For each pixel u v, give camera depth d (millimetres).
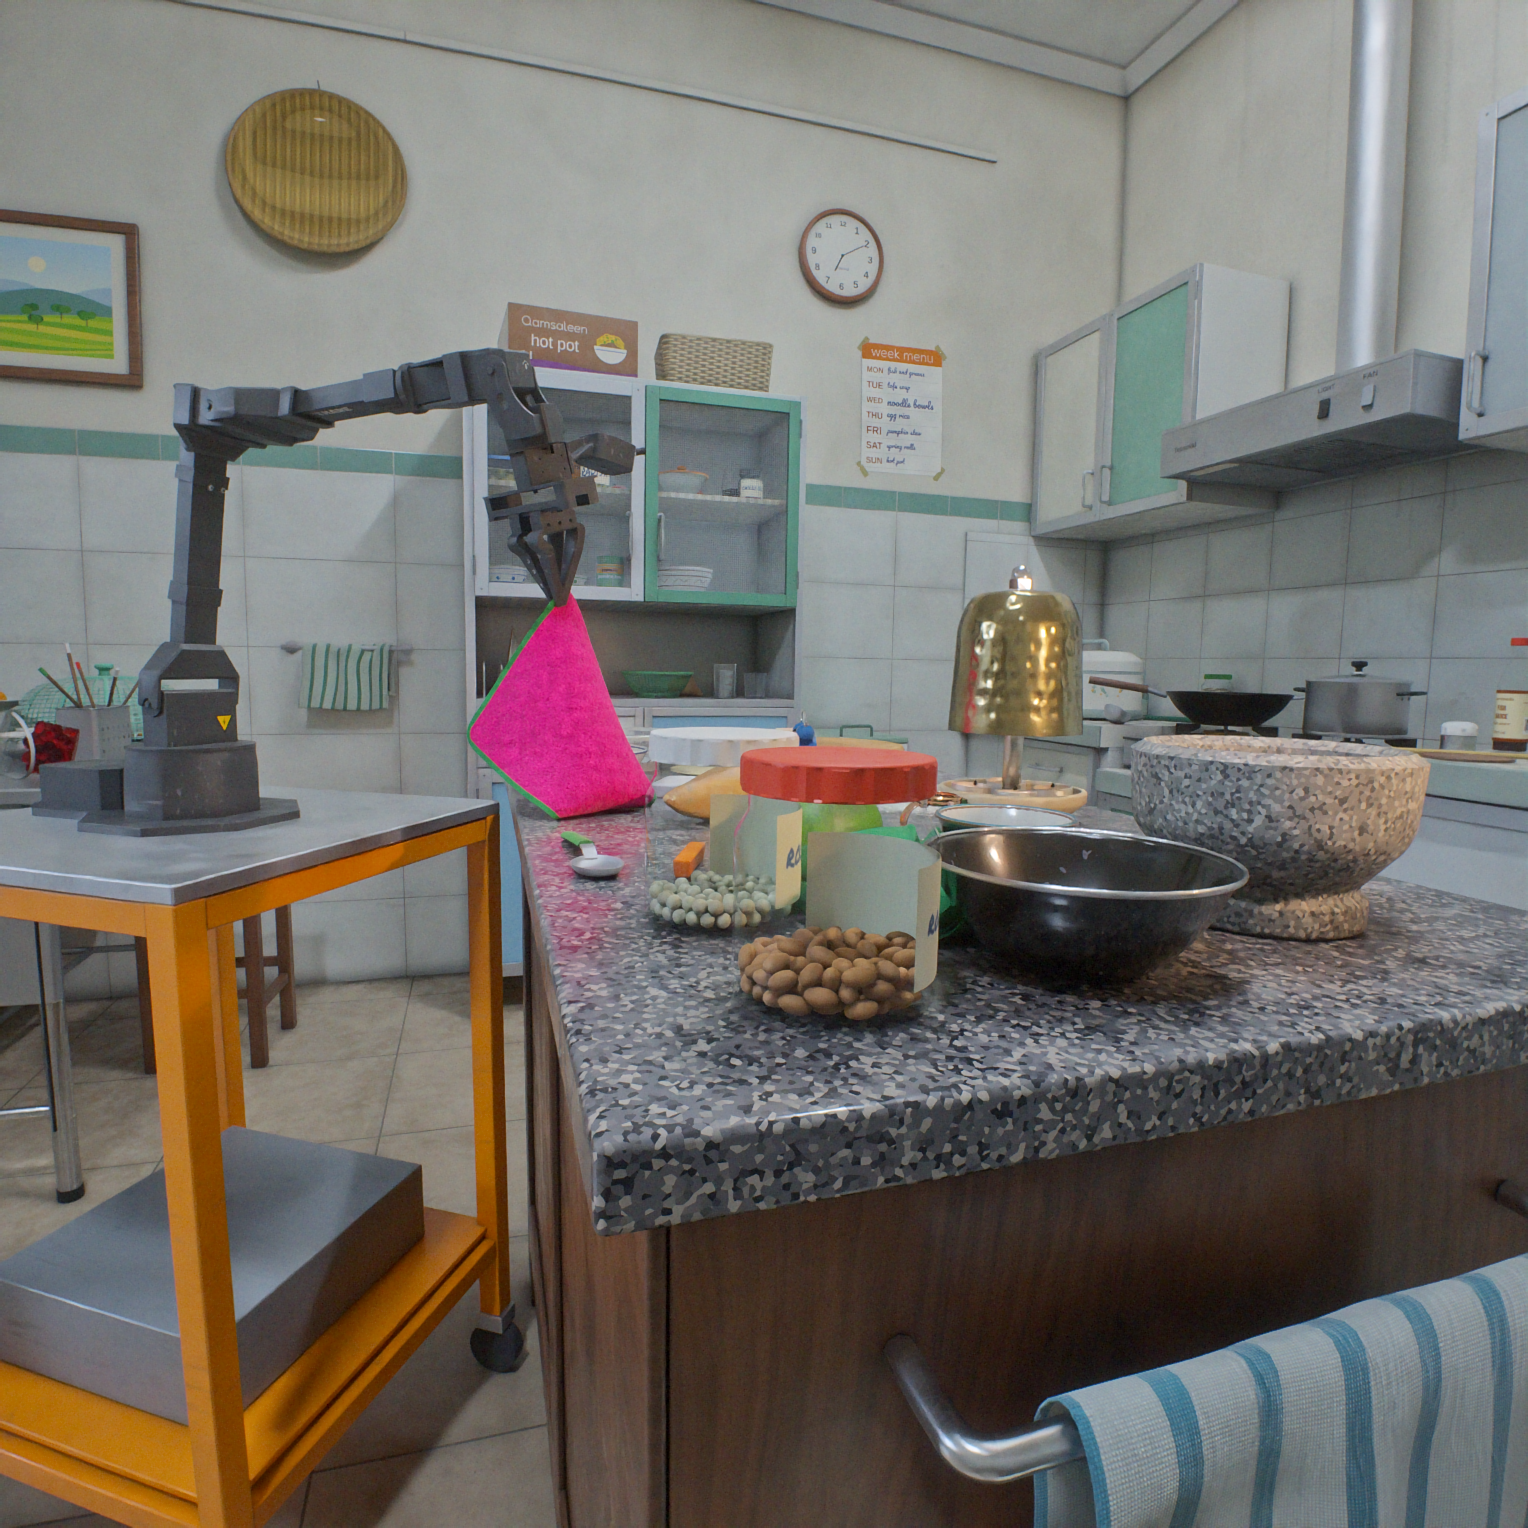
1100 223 3115
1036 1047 336
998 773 2988
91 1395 857
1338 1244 408
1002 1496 363
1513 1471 357
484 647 2641
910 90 2854
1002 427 3087
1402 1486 333
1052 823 652
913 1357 325
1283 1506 320
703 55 2649
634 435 2307
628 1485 355
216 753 907
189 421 842
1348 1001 385
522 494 2380
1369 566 2271
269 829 897
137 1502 761
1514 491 1930
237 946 2537
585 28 2541
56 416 2266
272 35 2310
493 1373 1179
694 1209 273
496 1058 1134
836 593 2968
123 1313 840
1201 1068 329
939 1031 350
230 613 2439
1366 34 2002
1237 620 2687
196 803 897
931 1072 314
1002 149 2973
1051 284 3083
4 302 2190
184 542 894
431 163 2463
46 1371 874
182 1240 703
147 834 846
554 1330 809
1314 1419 316
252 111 2299
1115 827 821
